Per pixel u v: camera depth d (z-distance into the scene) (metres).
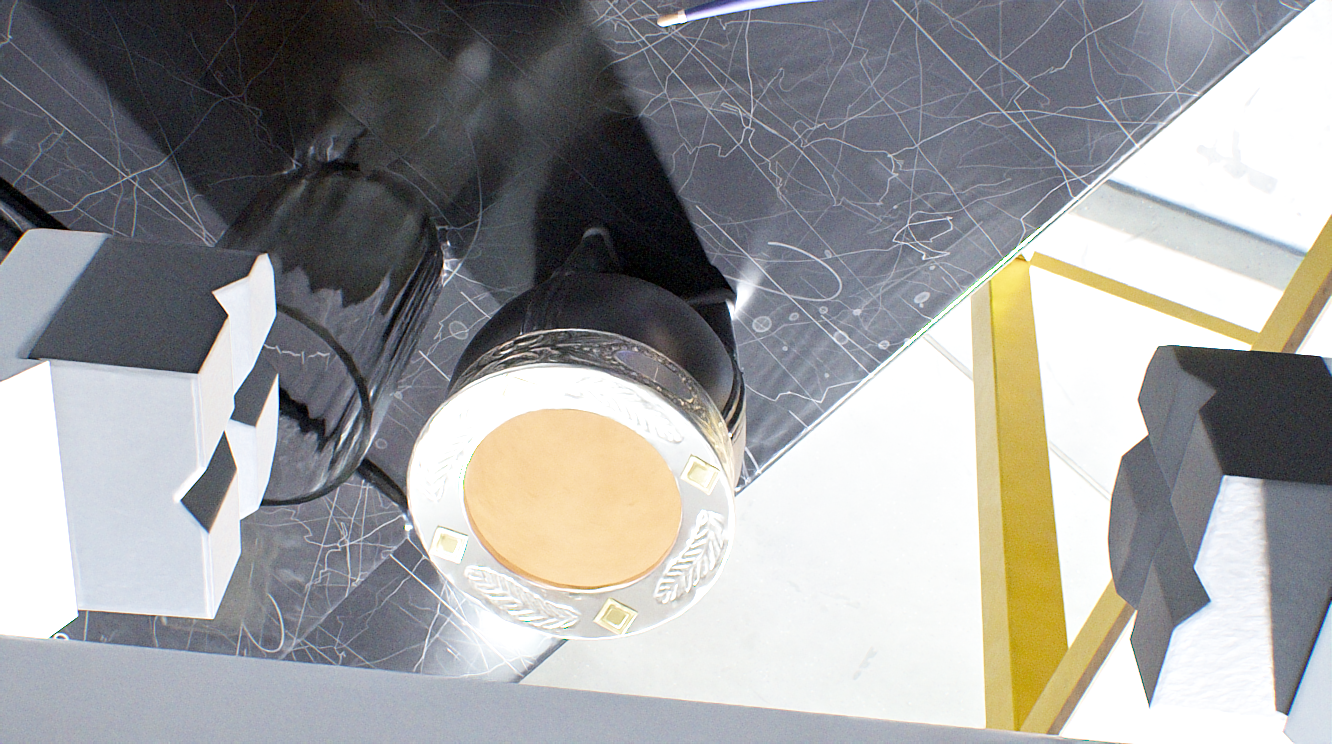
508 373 0.442
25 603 0.101
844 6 0.491
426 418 0.580
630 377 0.445
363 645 0.633
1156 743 0.801
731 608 1.713
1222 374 0.106
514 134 0.524
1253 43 0.481
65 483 0.100
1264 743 0.792
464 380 0.463
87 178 0.552
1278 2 0.474
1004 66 0.493
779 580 1.688
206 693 0.063
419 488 0.465
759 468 0.572
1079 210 1.456
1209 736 0.795
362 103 0.526
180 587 0.104
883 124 0.507
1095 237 1.466
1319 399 0.104
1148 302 1.352
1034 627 0.947
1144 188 1.439
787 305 0.541
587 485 0.529
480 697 0.064
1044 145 0.503
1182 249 1.461
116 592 0.105
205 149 0.541
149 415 0.098
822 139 0.512
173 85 0.531
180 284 0.104
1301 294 0.714
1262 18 0.477
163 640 0.634
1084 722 0.800
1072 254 1.477
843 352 0.546
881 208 0.520
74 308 0.100
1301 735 0.104
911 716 1.750
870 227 0.524
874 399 1.573
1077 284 1.340
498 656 0.627
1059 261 1.361
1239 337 1.352
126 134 0.542
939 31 0.491
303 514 0.597
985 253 0.523
